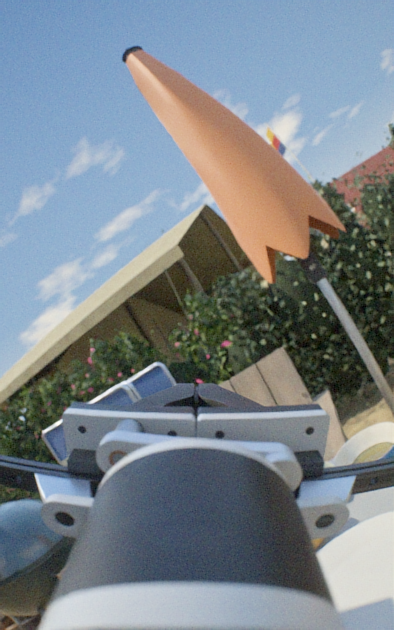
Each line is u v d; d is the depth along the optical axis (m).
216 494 0.059
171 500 0.057
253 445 0.090
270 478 0.071
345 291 2.312
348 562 0.365
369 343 2.242
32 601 0.678
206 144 0.976
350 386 2.477
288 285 2.304
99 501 0.068
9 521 0.828
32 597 0.678
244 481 0.065
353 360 2.313
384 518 0.394
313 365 2.488
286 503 0.064
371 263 2.221
